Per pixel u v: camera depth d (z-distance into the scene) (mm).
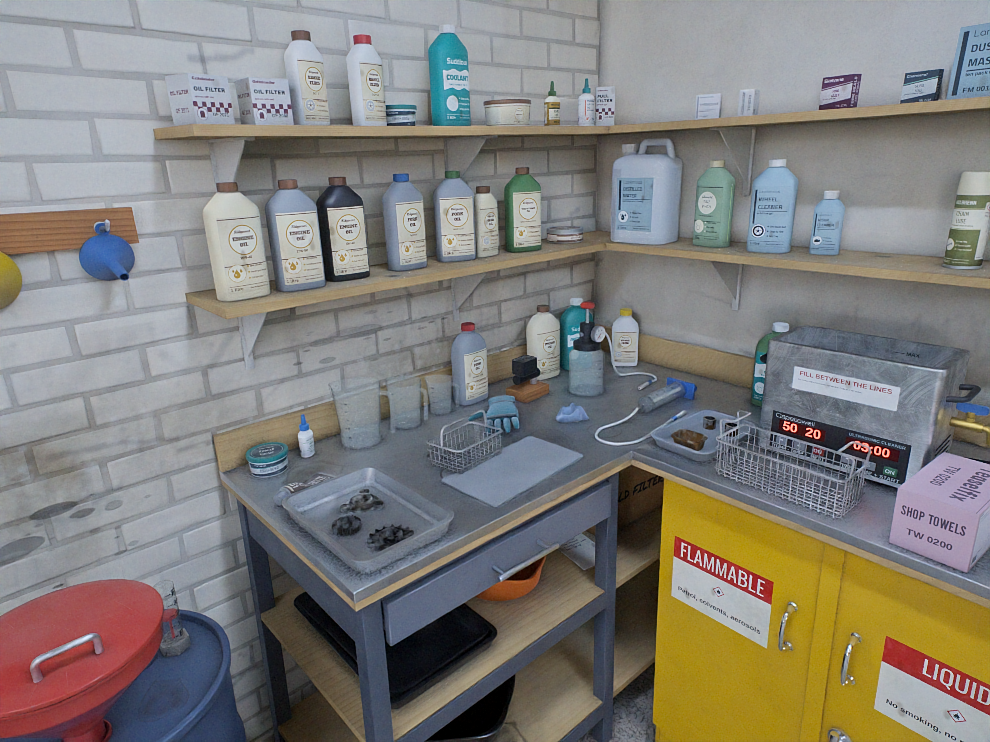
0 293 1159
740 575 1443
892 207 1580
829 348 1524
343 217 1448
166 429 1447
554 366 2065
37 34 1167
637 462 1552
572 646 1957
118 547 1435
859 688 1299
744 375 1932
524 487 1390
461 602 1278
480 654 1461
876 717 1288
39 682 884
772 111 1735
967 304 1515
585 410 1803
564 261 2192
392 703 1299
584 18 2020
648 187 1848
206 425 1504
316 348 1645
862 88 1572
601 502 1530
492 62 1824
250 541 1555
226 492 1572
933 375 1239
